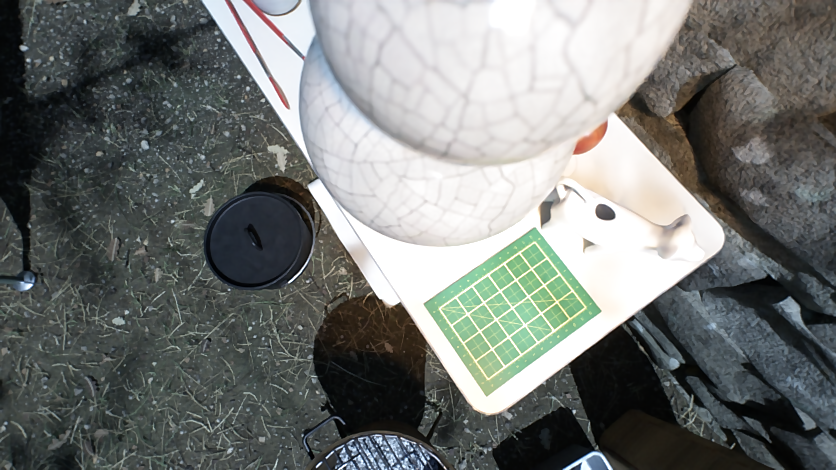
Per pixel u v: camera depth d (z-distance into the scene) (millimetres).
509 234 437
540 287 419
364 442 735
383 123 91
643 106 551
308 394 922
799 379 585
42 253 1022
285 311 971
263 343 953
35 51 1180
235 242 842
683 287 666
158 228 1032
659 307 760
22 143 1106
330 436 899
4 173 1083
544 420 896
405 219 150
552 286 419
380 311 965
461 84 71
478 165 98
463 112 76
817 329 514
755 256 537
